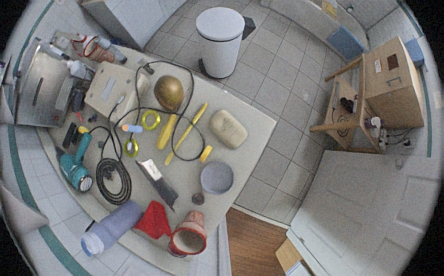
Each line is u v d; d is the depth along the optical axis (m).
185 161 0.366
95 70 0.377
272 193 1.250
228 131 0.340
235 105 0.371
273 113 1.275
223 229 0.688
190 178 0.365
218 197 0.363
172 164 0.366
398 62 0.258
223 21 0.686
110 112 0.310
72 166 0.295
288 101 1.279
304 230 0.975
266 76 1.287
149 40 1.305
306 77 1.289
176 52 1.297
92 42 0.275
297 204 1.245
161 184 0.342
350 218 0.585
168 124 0.348
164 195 0.338
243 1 1.327
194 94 0.372
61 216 0.187
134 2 0.719
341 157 0.959
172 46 1.300
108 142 0.368
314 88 1.285
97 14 0.647
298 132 1.269
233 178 0.354
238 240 1.233
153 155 0.367
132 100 0.320
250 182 1.255
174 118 0.350
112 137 0.365
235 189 0.364
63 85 0.291
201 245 0.261
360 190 0.614
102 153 0.362
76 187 0.283
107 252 0.221
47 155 0.286
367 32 0.887
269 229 1.236
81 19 0.589
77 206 0.274
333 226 0.697
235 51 0.902
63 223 0.176
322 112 1.277
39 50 0.117
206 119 0.370
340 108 1.061
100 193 0.362
